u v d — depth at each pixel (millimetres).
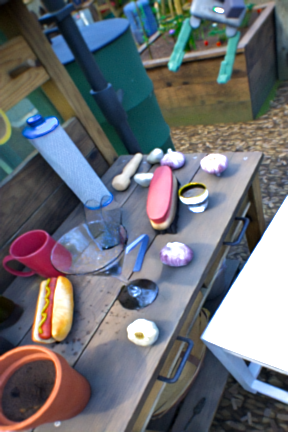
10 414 400
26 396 433
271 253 667
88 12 2043
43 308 544
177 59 602
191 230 631
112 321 545
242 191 661
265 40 2208
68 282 594
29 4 4469
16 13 584
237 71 2044
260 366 1022
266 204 1755
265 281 629
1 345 519
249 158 726
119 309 557
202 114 2423
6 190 642
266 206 1745
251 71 2097
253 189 783
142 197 748
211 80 2156
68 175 673
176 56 600
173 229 626
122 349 505
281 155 1986
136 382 463
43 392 449
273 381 1168
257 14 2242
